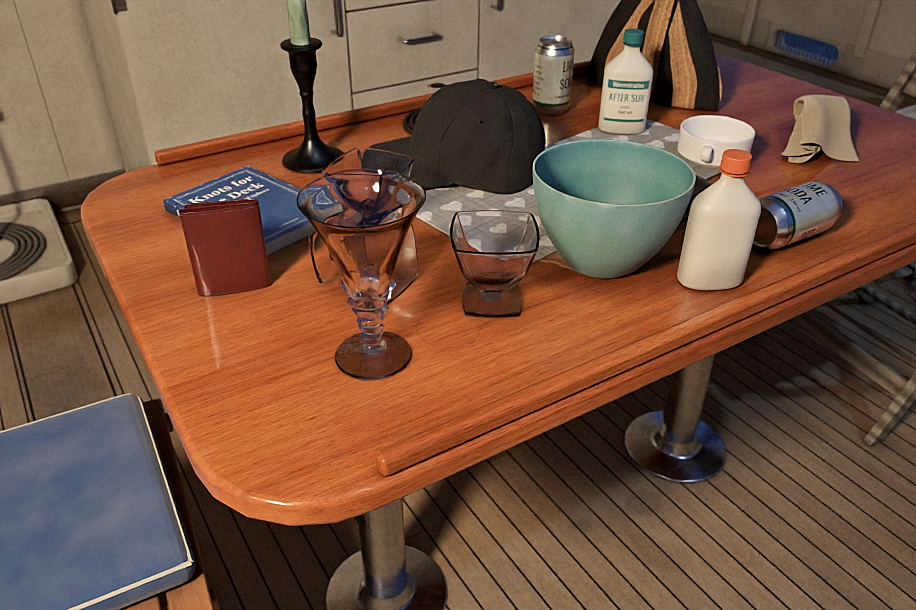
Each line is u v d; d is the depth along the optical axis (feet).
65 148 8.294
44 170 8.291
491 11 8.117
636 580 4.707
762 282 2.981
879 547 4.908
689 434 5.415
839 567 4.785
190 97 6.912
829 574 4.744
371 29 7.506
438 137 3.476
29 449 3.294
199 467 2.215
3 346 6.602
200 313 2.807
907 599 4.601
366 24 7.453
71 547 2.880
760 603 4.578
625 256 2.808
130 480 3.152
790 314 2.914
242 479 2.152
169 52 6.632
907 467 5.471
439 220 3.366
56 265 7.454
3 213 8.236
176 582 2.855
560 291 2.928
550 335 2.701
